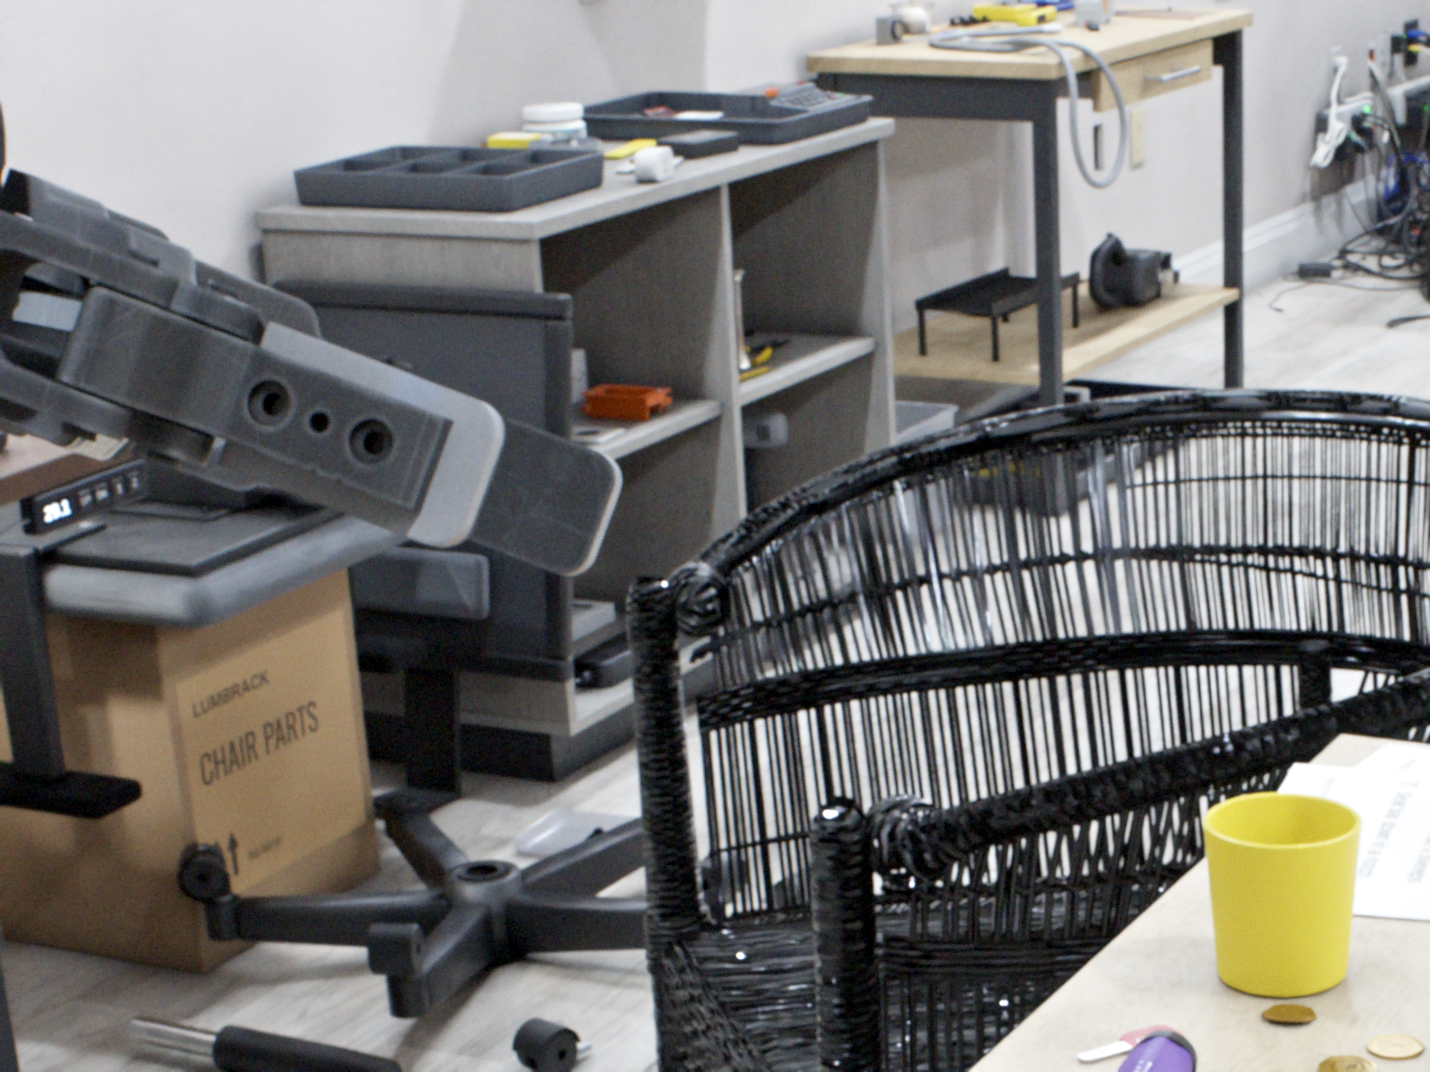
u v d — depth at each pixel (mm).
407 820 3536
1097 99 4992
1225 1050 1337
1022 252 5876
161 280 410
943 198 5529
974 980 1911
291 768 3436
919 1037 2232
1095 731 2522
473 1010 3249
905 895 1880
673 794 2362
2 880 3411
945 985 1913
